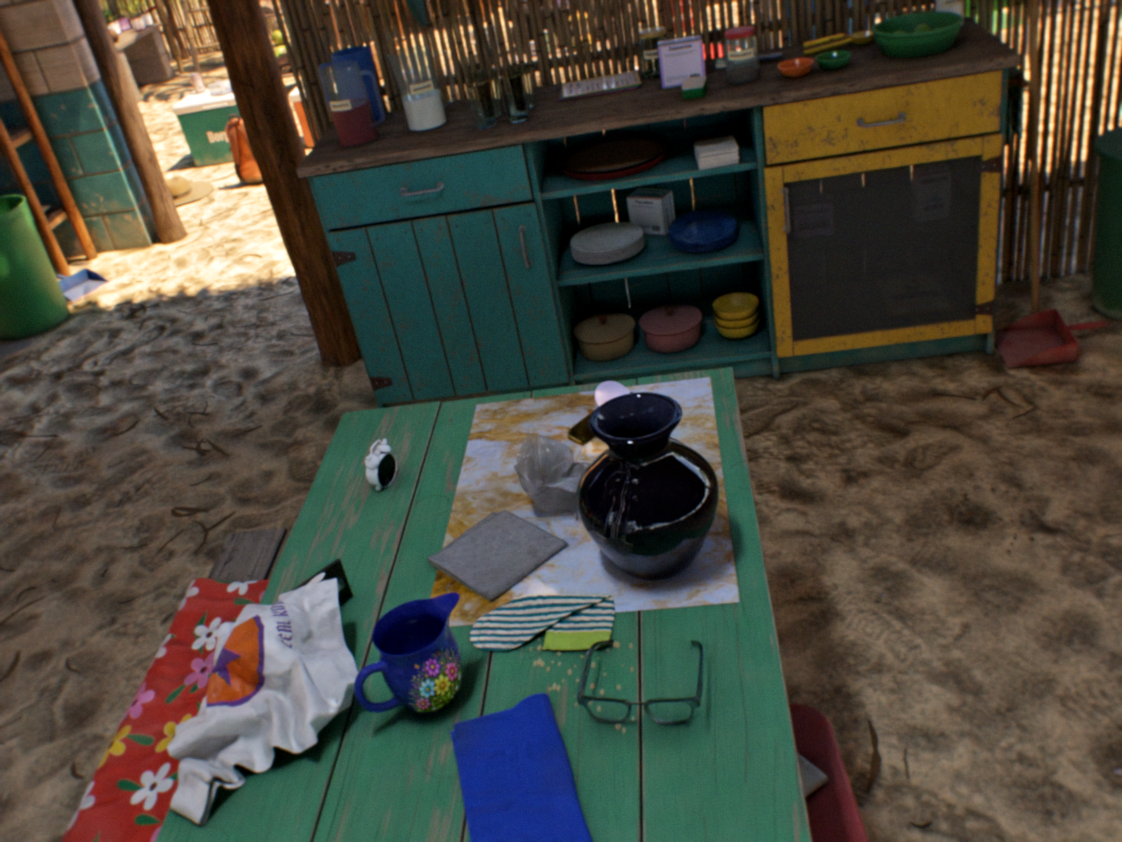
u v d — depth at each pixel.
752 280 3.576
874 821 1.915
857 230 2.985
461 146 2.919
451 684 1.281
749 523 1.516
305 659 1.325
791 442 2.978
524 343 3.245
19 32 4.963
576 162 3.174
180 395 3.932
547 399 1.920
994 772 1.957
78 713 2.539
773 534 2.650
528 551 1.538
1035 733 2.015
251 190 6.076
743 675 1.273
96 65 5.085
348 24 3.247
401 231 3.076
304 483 3.255
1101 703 2.046
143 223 5.460
